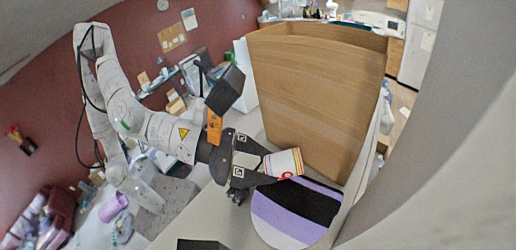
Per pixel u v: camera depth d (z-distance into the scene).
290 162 0.278
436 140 0.054
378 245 0.125
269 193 0.359
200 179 1.557
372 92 0.185
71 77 0.992
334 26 0.317
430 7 0.976
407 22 1.549
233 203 0.390
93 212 1.203
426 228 0.061
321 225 0.283
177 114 2.583
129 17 1.515
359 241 0.153
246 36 0.315
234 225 0.344
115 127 0.173
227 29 3.358
